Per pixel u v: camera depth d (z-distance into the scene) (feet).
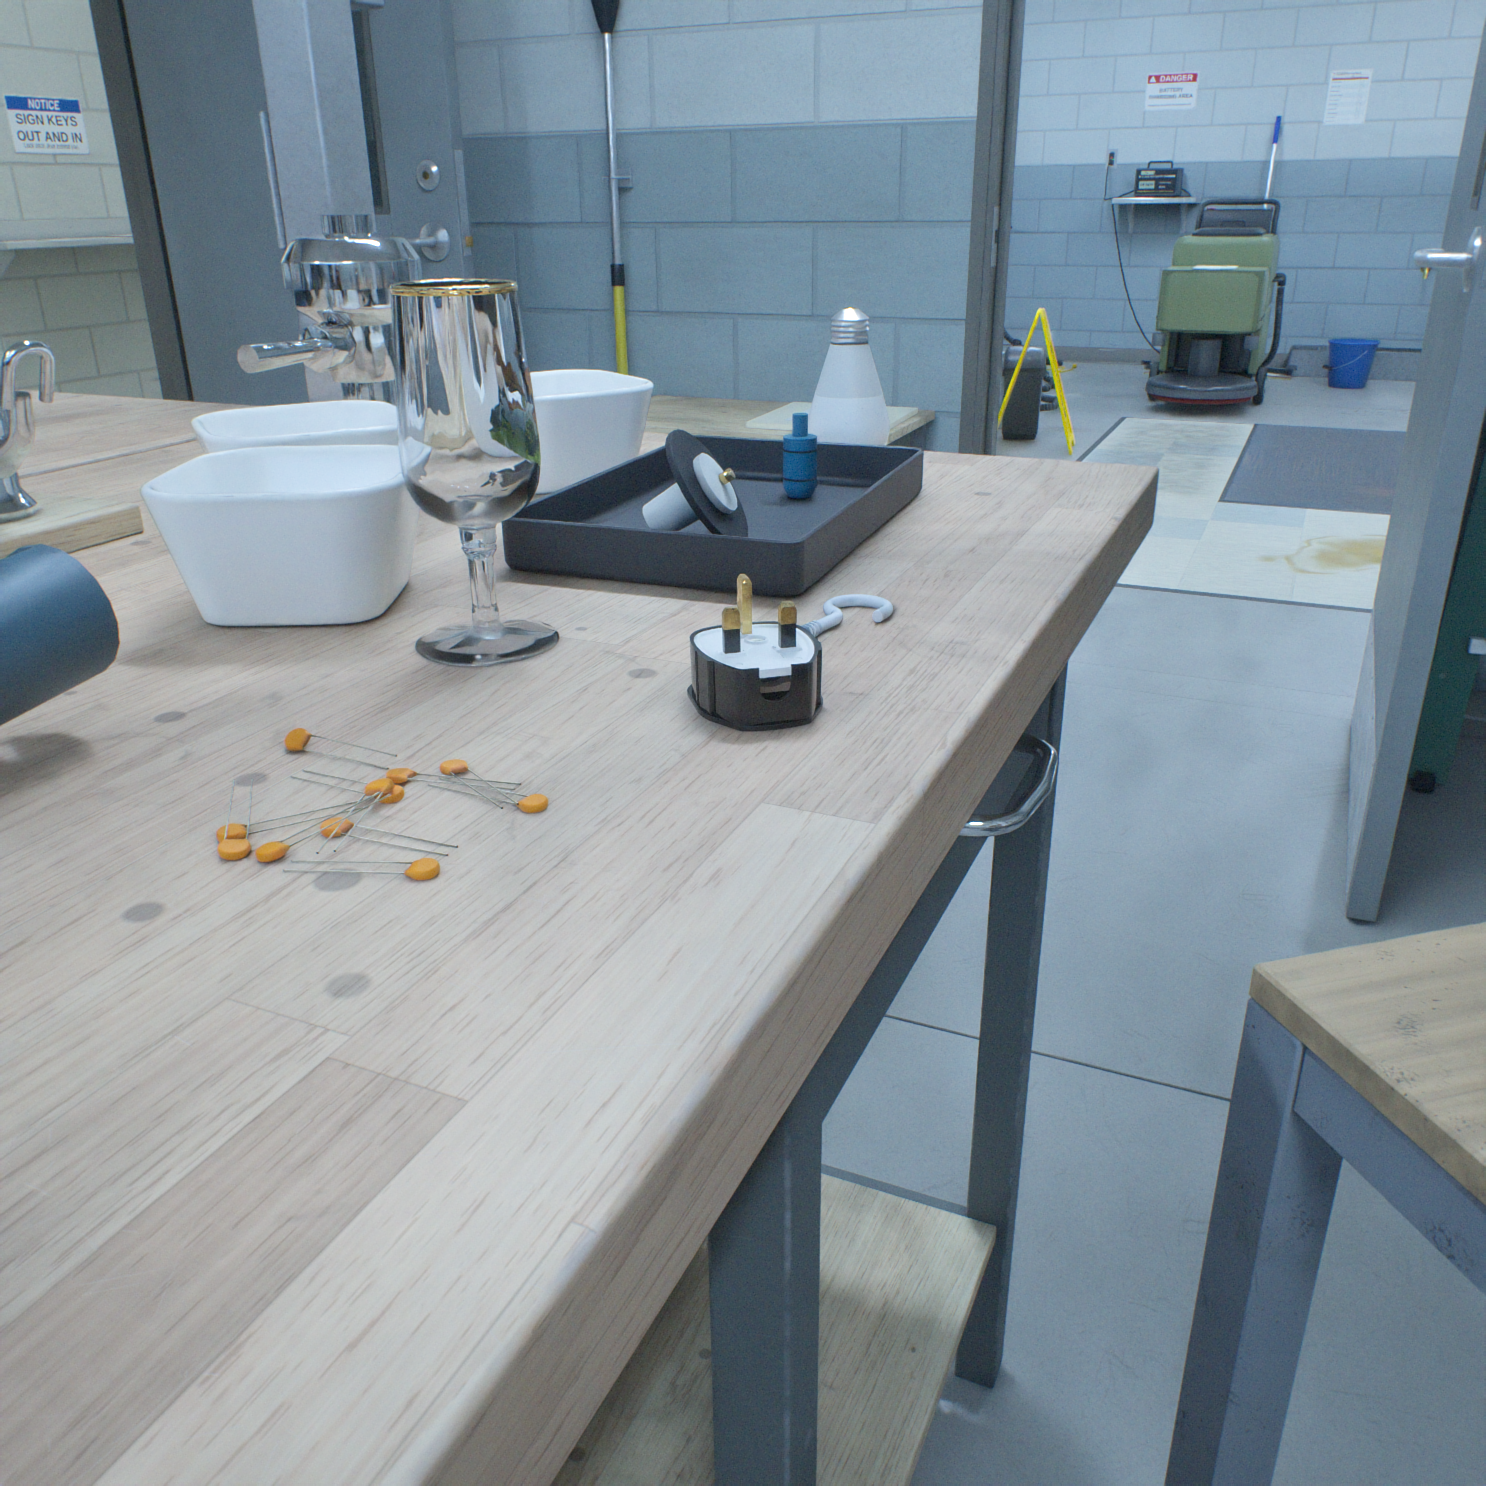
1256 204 23.403
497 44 10.017
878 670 1.757
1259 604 11.766
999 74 8.598
